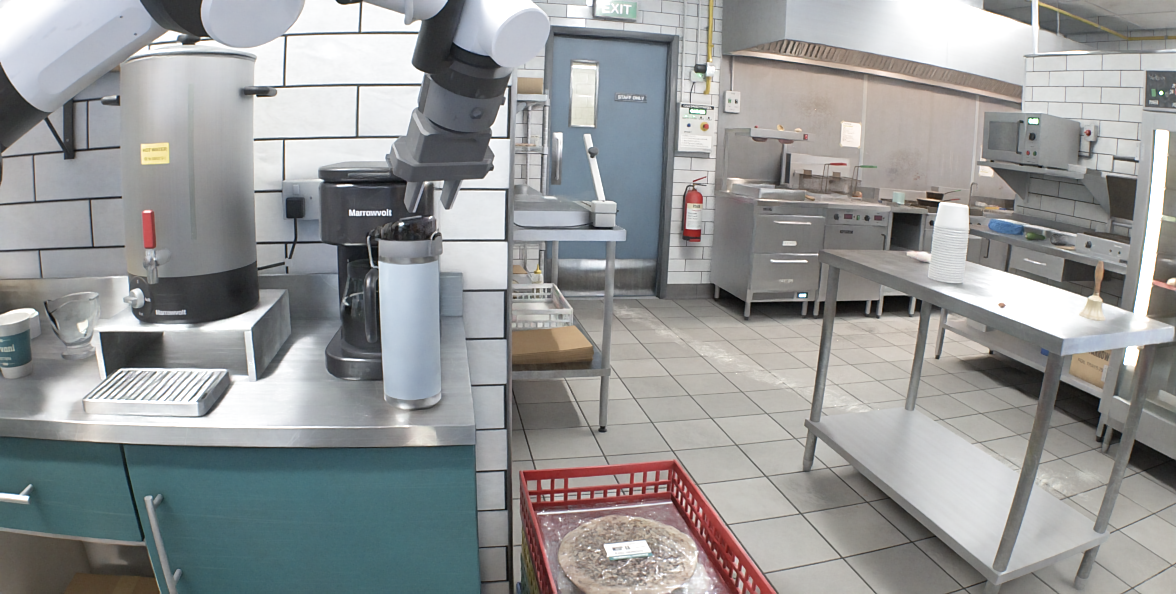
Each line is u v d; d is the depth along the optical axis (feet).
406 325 2.769
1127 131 10.007
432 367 2.876
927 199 17.388
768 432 9.824
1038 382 11.952
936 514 6.057
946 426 9.957
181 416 2.596
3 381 2.671
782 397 11.245
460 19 1.980
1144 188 7.674
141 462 2.536
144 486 2.560
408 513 2.861
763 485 8.216
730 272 16.814
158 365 3.163
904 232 17.410
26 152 3.553
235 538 2.709
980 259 17.186
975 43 14.528
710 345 14.111
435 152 2.292
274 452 2.667
